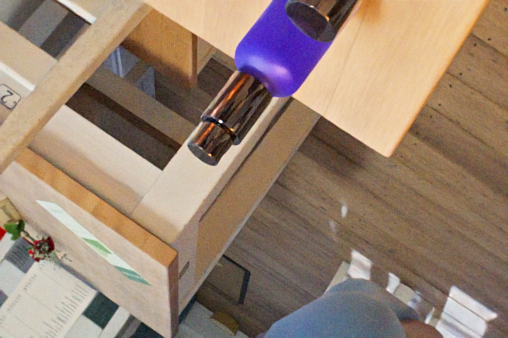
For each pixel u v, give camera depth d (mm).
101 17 1074
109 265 1526
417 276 3005
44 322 1823
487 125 1948
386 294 209
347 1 348
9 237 2177
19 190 1454
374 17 417
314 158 2699
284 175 2970
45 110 1015
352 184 2689
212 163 379
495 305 2807
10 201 1620
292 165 2853
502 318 2852
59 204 1331
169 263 1242
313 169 2775
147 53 1479
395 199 2588
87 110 1966
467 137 2047
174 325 1761
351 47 453
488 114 1909
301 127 1987
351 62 465
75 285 1853
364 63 458
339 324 140
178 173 1301
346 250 3224
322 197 2929
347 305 143
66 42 2293
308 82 514
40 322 1823
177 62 1435
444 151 2171
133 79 2301
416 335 195
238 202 1917
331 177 2742
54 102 1022
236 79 383
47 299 1842
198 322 5819
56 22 2024
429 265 2858
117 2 1085
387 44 430
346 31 443
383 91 470
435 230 2596
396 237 2828
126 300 1772
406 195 2520
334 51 467
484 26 1661
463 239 2530
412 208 2568
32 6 2186
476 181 2196
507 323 2861
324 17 344
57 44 2274
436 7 380
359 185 2662
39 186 1309
